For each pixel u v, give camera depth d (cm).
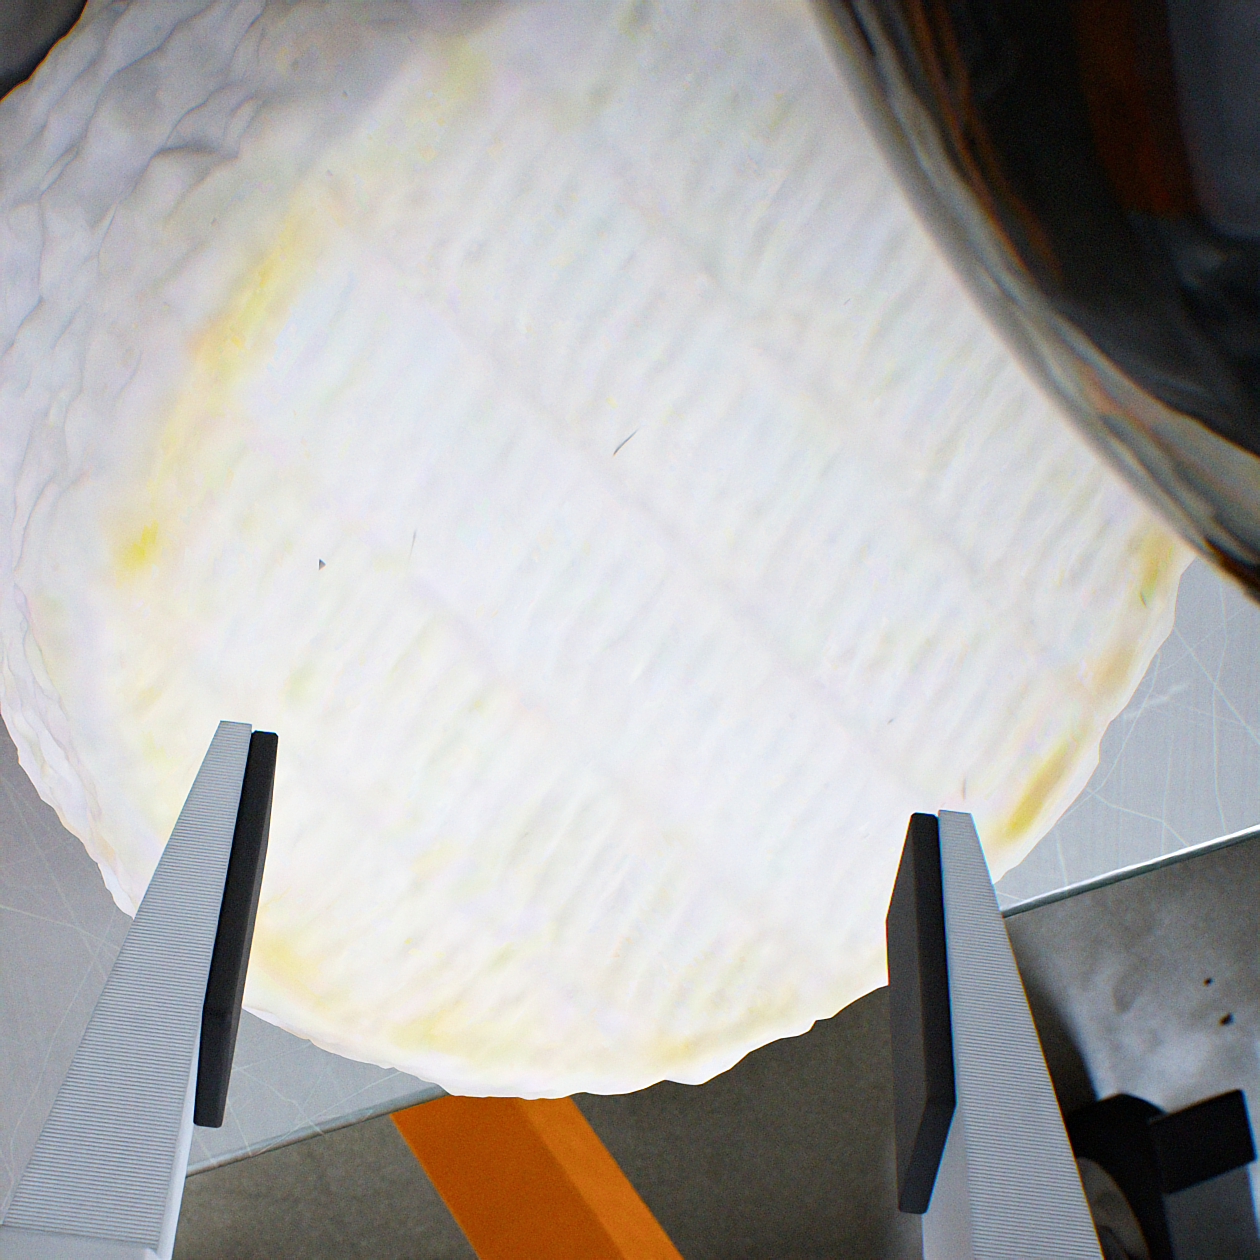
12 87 29.1
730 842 31.0
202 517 27.4
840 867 31.6
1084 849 38.0
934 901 25.6
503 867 30.3
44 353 27.6
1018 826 32.0
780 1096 158.3
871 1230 165.1
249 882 25.1
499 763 29.7
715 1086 156.6
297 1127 36.3
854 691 30.6
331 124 26.1
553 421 28.1
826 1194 162.8
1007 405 29.5
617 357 27.9
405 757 29.3
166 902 24.7
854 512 29.5
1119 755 37.4
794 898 31.6
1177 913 160.6
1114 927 159.7
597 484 28.6
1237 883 160.9
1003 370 29.3
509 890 30.4
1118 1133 158.4
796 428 28.9
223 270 26.4
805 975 32.1
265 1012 30.7
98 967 34.4
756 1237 162.8
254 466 27.4
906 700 30.8
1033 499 30.1
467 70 26.1
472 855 30.1
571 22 26.2
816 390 28.8
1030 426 29.6
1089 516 30.3
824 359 28.6
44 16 28.8
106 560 27.4
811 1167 161.5
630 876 30.8
